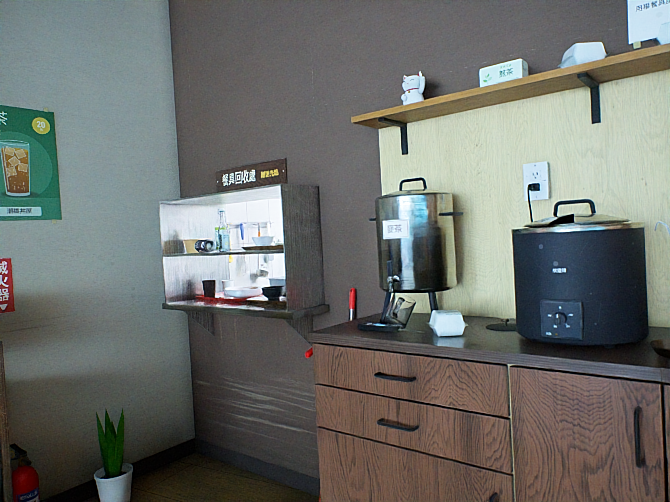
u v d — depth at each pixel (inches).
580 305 49.50
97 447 100.44
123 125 106.63
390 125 79.43
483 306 72.38
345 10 85.50
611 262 49.39
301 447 97.02
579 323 49.61
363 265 85.87
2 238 88.66
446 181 74.93
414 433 58.38
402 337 61.18
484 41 71.07
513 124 68.46
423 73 77.14
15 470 85.84
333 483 66.38
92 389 100.01
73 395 97.17
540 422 49.49
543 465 49.52
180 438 115.05
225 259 118.63
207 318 110.57
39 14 94.43
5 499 73.94
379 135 81.74
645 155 59.23
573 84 61.60
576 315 49.74
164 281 106.06
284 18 94.14
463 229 73.66
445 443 55.99
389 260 67.74
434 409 56.62
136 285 107.85
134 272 107.58
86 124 100.61
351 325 71.14
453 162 74.09
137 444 106.98
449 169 74.54
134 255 107.69
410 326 67.97
